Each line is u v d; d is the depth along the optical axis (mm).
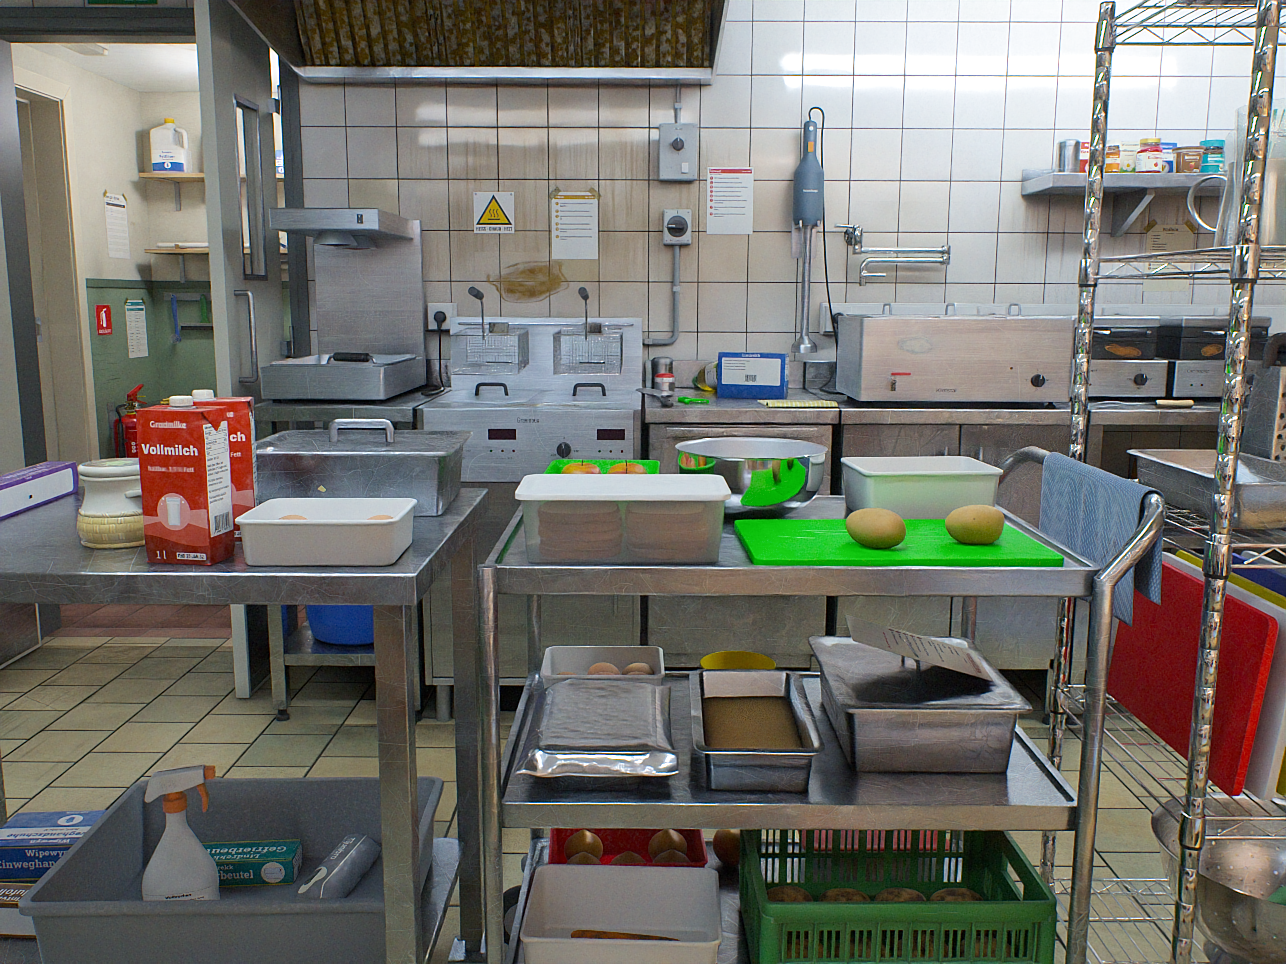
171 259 5507
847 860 1811
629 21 3203
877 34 3372
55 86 4586
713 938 1560
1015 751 1576
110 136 5089
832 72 3391
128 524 1414
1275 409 1642
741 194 3451
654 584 1344
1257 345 3099
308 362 3293
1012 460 1816
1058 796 1433
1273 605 1454
